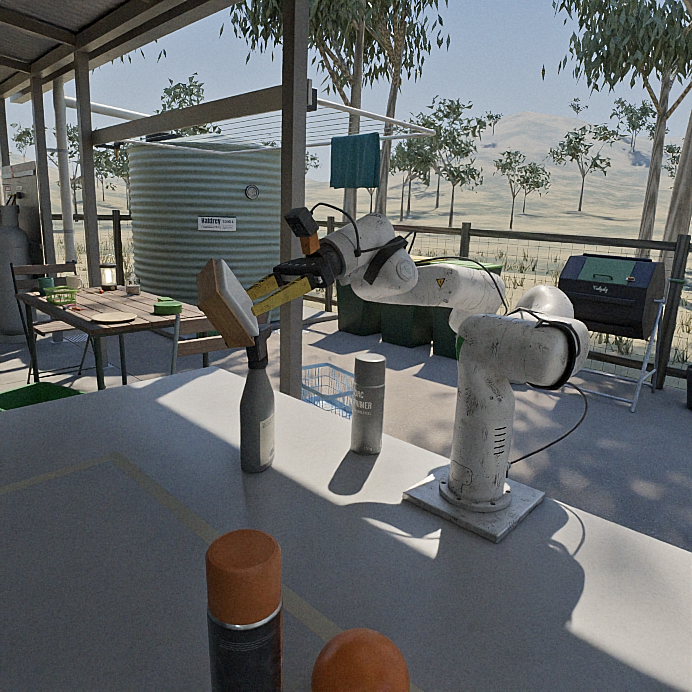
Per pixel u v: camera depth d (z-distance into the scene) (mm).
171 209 4956
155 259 5178
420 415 3278
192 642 564
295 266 818
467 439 822
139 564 688
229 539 434
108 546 721
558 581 685
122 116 4756
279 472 956
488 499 836
